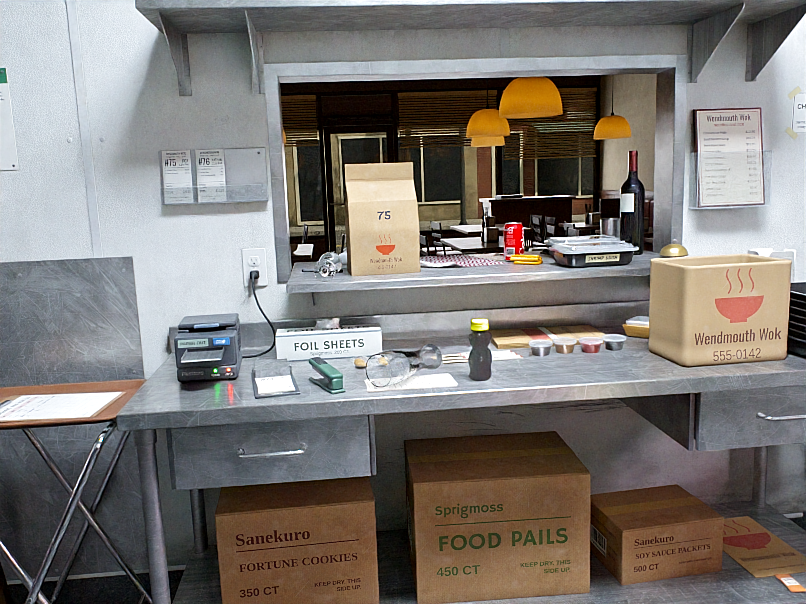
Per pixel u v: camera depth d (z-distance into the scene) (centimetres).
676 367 179.0
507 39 213.4
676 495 212.8
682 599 188.5
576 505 188.4
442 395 164.8
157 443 223.1
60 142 206.0
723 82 222.3
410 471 193.5
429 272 209.0
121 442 212.3
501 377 175.9
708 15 206.3
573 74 226.9
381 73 211.4
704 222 229.0
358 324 209.4
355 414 163.5
